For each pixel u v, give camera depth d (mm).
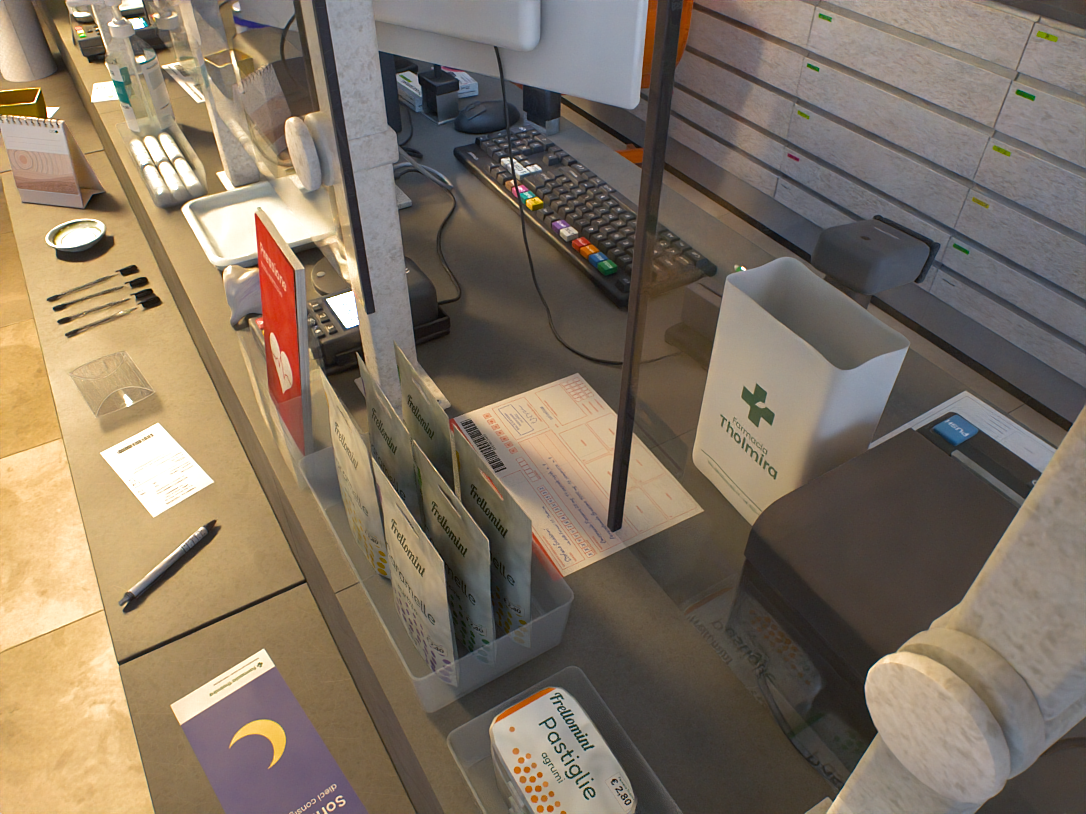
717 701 569
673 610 624
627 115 3263
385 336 723
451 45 871
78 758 1465
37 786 1427
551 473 727
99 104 1330
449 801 518
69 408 1096
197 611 863
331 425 619
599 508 698
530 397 803
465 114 1234
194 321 1012
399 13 845
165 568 897
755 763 537
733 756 540
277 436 761
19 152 1458
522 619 574
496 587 579
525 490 712
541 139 1176
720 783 527
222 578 895
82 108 1833
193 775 736
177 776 735
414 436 638
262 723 771
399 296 705
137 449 1039
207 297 927
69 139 1449
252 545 928
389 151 614
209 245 971
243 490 990
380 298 696
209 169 1160
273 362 713
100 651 1624
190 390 1124
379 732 763
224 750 752
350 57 560
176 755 749
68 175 1462
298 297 603
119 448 1041
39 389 2208
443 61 889
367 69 572
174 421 1079
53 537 1835
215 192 1109
